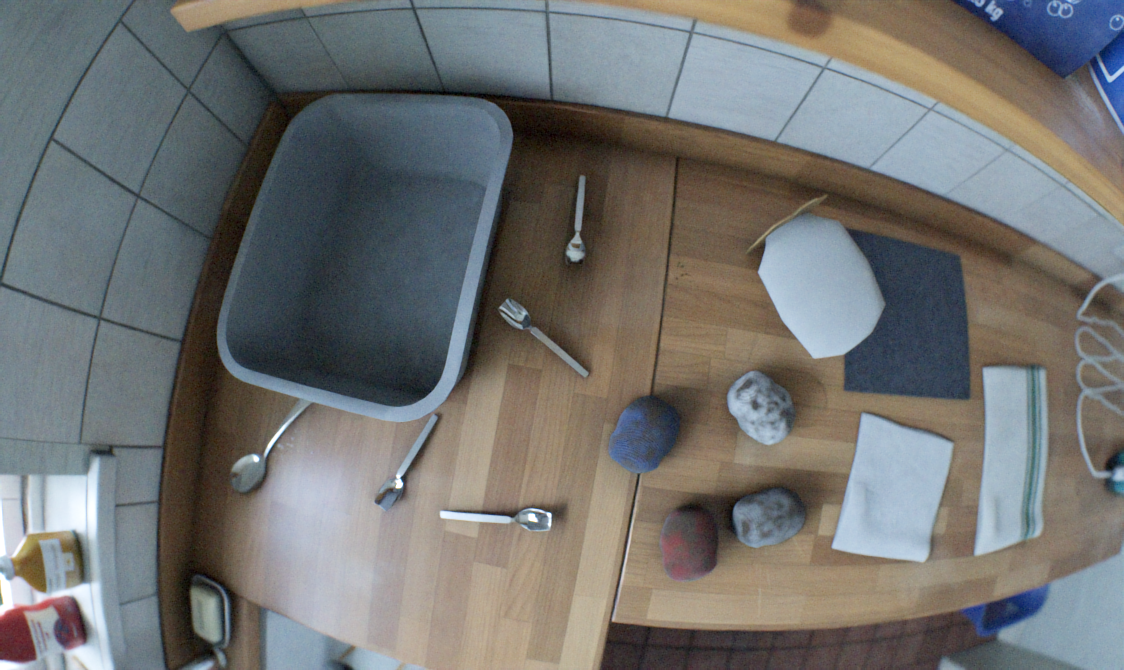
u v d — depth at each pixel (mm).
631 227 580
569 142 609
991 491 479
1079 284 534
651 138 572
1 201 181
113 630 289
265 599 478
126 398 388
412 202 590
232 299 424
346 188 596
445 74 515
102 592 290
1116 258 406
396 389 532
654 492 509
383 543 499
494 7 399
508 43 450
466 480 516
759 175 595
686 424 526
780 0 129
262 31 430
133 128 334
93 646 266
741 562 487
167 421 463
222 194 518
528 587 487
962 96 134
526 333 552
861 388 524
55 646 206
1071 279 534
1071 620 741
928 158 452
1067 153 123
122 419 380
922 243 572
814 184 580
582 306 558
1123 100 113
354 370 543
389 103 471
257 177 574
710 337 547
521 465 519
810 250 492
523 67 488
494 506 509
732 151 558
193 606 435
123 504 373
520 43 448
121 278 366
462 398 537
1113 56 106
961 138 392
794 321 490
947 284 553
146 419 423
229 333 421
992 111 132
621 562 493
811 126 478
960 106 140
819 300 481
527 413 532
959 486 491
